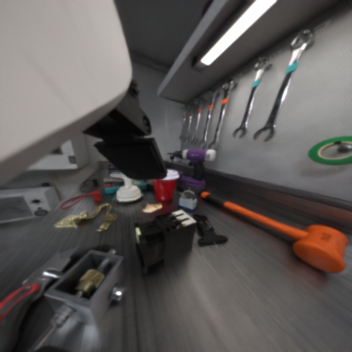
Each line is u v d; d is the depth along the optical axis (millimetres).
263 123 341
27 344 98
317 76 243
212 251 199
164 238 153
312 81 250
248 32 282
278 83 301
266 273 166
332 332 113
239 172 427
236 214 324
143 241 135
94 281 121
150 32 610
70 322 112
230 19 250
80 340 102
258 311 125
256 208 365
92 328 109
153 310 123
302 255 185
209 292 140
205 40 307
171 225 164
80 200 367
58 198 864
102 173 768
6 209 697
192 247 205
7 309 107
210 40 305
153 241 152
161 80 886
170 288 143
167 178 340
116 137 51
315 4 225
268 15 246
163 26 577
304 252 182
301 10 235
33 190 736
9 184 749
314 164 259
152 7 502
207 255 191
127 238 220
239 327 113
